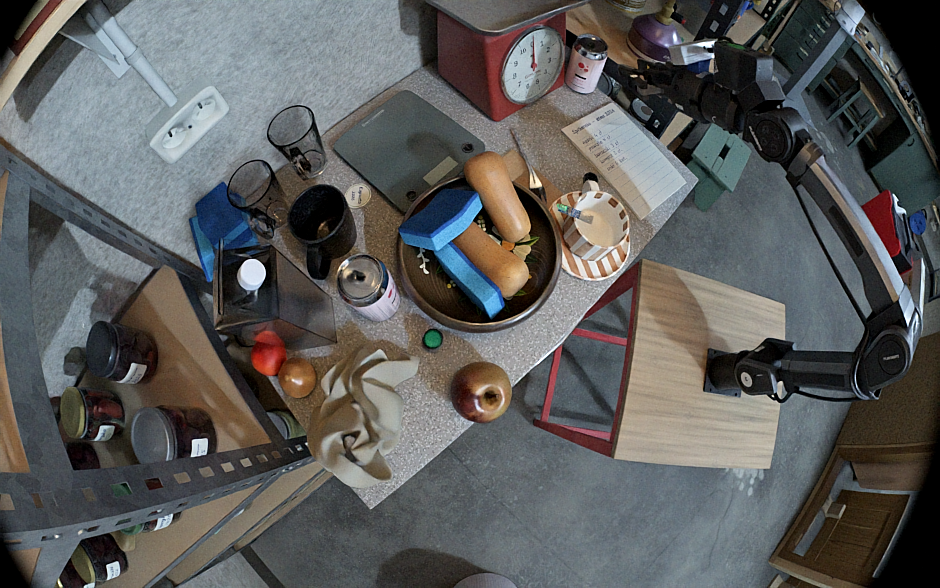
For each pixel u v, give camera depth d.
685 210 1.501
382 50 0.566
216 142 0.468
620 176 0.587
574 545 1.195
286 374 0.473
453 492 1.270
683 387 0.572
